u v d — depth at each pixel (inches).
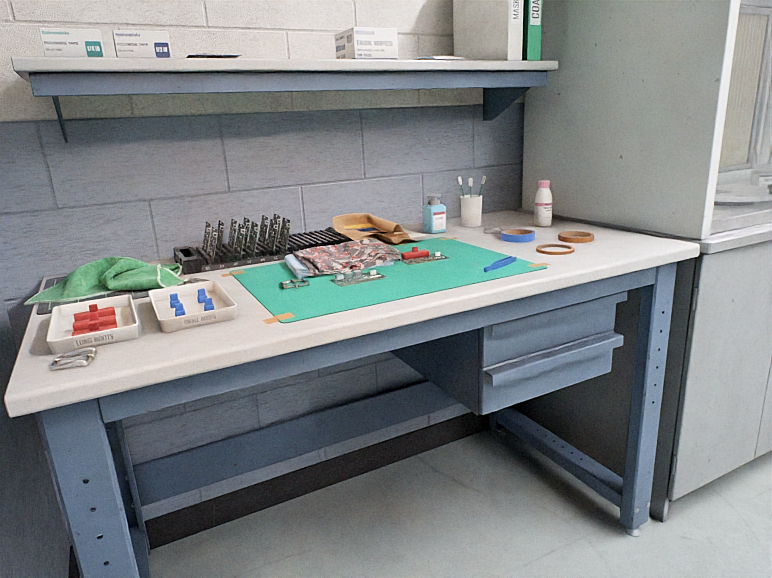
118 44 43.86
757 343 62.81
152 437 60.94
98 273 47.53
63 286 45.61
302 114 60.02
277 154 59.81
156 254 56.50
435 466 76.63
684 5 51.18
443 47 65.99
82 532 32.88
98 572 33.93
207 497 65.83
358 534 64.69
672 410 60.23
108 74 41.98
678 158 54.38
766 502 66.76
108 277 45.48
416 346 58.47
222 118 56.29
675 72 53.09
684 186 54.35
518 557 60.23
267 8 55.76
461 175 71.64
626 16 56.66
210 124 55.90
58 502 57.93
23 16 46.90
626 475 60.47
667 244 52.84
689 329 56.73
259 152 58.86
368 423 72.66
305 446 68.95
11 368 48.74
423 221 63.52
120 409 32.29
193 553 63.02
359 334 37.00
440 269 47.61
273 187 60.48
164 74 43.73
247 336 34.68
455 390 52.86
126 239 54.84
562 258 49.60
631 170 59.40
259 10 55.46
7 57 47.06
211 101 55.42
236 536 65.31
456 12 63.99
